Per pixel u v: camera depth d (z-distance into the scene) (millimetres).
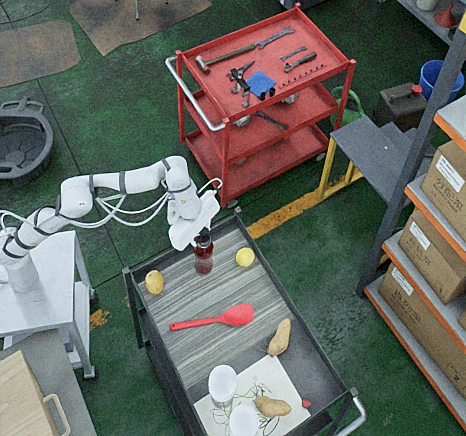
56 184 3340
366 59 4105
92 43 4116
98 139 3561
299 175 3438
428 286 2438
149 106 3749
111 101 3766
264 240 3152
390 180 2757
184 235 2002
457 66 1842
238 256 2223
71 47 4077
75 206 1858
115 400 2611
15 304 2254
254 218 3239
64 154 3479
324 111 3200
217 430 1879
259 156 3373
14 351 2192
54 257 2386
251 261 2226
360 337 2832
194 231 2032
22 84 3838
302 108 3209
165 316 2113
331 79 3964
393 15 4433
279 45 3075
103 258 3053
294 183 3400
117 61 4007
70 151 3500
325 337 2826
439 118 1975
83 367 2536
